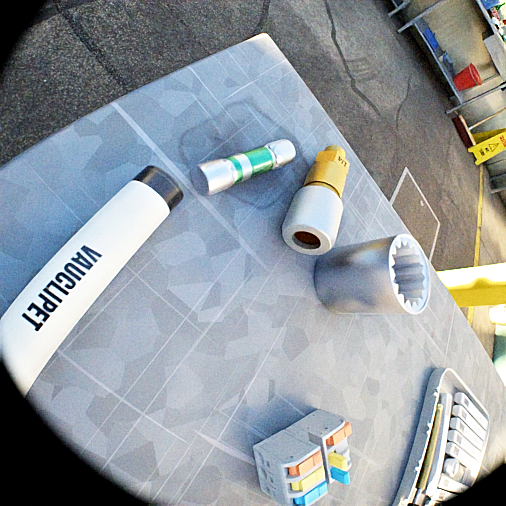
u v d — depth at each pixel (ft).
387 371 0.544
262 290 0.411
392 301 0.378
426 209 7.400
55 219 0.272
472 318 7.812
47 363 0.234
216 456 0.308
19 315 0.196
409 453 0.529
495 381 0.916
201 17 4.131
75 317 0.230
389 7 10.344
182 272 0.345
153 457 0.267
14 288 0.233
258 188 0.453
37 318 0.202
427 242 6.966
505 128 11.086
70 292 0.224
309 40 5.894
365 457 0.453
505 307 8.560
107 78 3.013
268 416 0.365
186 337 0.328
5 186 0.246
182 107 0.401
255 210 0.439
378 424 0.493
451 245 7.970
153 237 0.334
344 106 6.077
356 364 0.495
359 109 6.466
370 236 0.618
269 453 0.319
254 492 0.321
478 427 0.705
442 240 7.631
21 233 0.248
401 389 0.560
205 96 0.432
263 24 5.038
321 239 0.408
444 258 7.442
